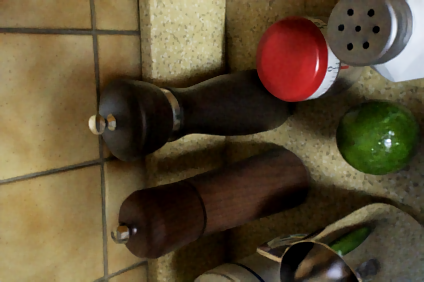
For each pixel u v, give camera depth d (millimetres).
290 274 321
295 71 319
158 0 389
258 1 414
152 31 389
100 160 401
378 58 240
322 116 381
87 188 394
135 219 303
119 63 397
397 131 289
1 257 356
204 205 324
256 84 374
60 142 371
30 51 345
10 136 345
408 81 327
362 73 350
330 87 333
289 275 320
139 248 304
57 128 368
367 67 347
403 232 310
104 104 317
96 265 413
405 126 292
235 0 435
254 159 381
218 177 346
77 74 372
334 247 280
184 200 314
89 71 379
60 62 361
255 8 418
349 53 250
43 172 368
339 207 382
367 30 241
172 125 317
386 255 289
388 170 300
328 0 363
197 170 448
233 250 487
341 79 334
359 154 297
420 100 323
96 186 399
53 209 376
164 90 329
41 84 354
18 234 361
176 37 407
